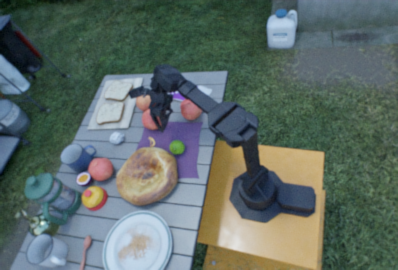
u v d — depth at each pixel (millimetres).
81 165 1058
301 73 2006
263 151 1163
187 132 1079
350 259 1325
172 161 972
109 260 861
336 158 1606
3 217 1924
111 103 1233
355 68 1919
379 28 2060
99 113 1216
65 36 2990
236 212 1051
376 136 1623
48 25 3267
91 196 967
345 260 1315
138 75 1331
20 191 2005
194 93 817
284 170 1097
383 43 1975
